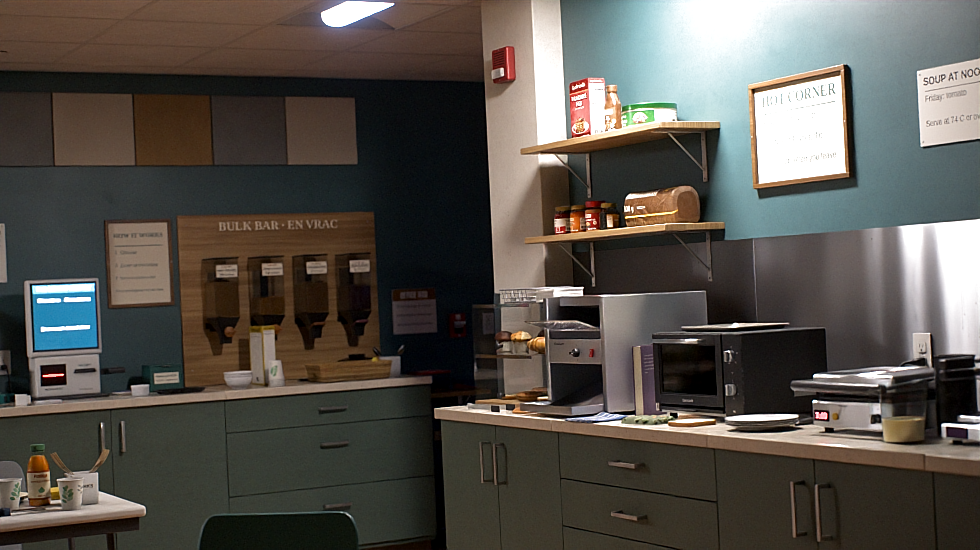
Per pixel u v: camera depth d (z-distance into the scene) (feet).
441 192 28.806
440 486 28.608
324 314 26.942
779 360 15.085
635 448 15.373
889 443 12.702
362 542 25.715
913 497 12.097
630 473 15.465
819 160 15.836
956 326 14.312
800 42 16.045
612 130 17.666
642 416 15.679
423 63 26.638
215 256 26.678
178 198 26.467
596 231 18.022
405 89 28.527
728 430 14.425
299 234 27.408
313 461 25.356
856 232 15.413
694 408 15.548
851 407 13.480
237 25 22.112
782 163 16.336
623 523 15.605
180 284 26.380
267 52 24.652
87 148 25.691
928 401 13.246
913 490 12.095
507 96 20.445
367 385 25.758
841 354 15.665
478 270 29.116
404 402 26.150
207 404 24.553
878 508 12.438
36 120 25.318
